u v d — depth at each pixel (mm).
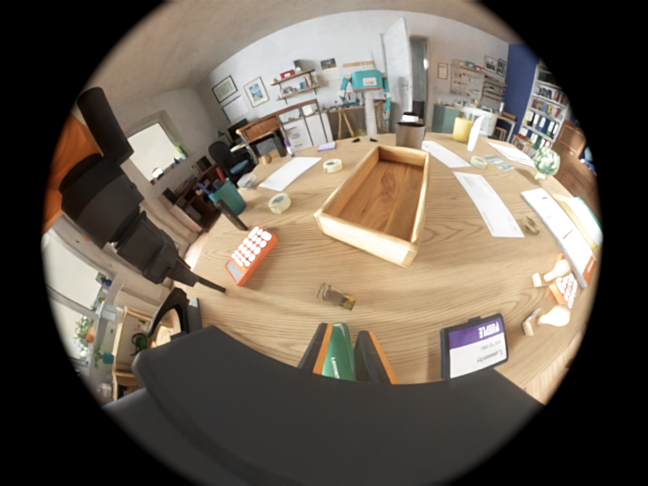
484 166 228
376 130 1786
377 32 802
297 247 246
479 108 1202
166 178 1322
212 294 229
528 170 166
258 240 260
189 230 1780
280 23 665
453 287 133
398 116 1791
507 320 71
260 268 239
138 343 498
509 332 61
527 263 86
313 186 354
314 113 1932
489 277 115
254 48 1040
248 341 161
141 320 659
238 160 3023
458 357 75
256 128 1159
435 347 102
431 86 1365
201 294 236
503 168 213
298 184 382
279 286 208
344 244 224
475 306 106
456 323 107
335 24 772
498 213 156
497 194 179
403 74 1065
